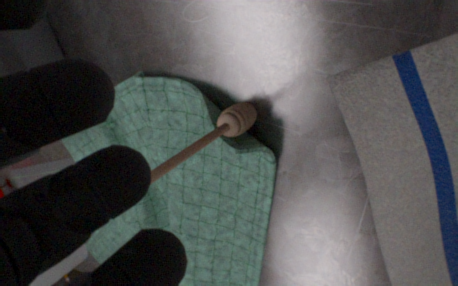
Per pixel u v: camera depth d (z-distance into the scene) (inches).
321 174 12.14
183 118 14.62
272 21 10.74
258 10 10.84
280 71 11.32
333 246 13.24
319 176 12.22
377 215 11.51
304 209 13.26
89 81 3.91
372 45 9.41
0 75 14.65
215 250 16.67
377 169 10.81
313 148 11.87
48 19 17.41
